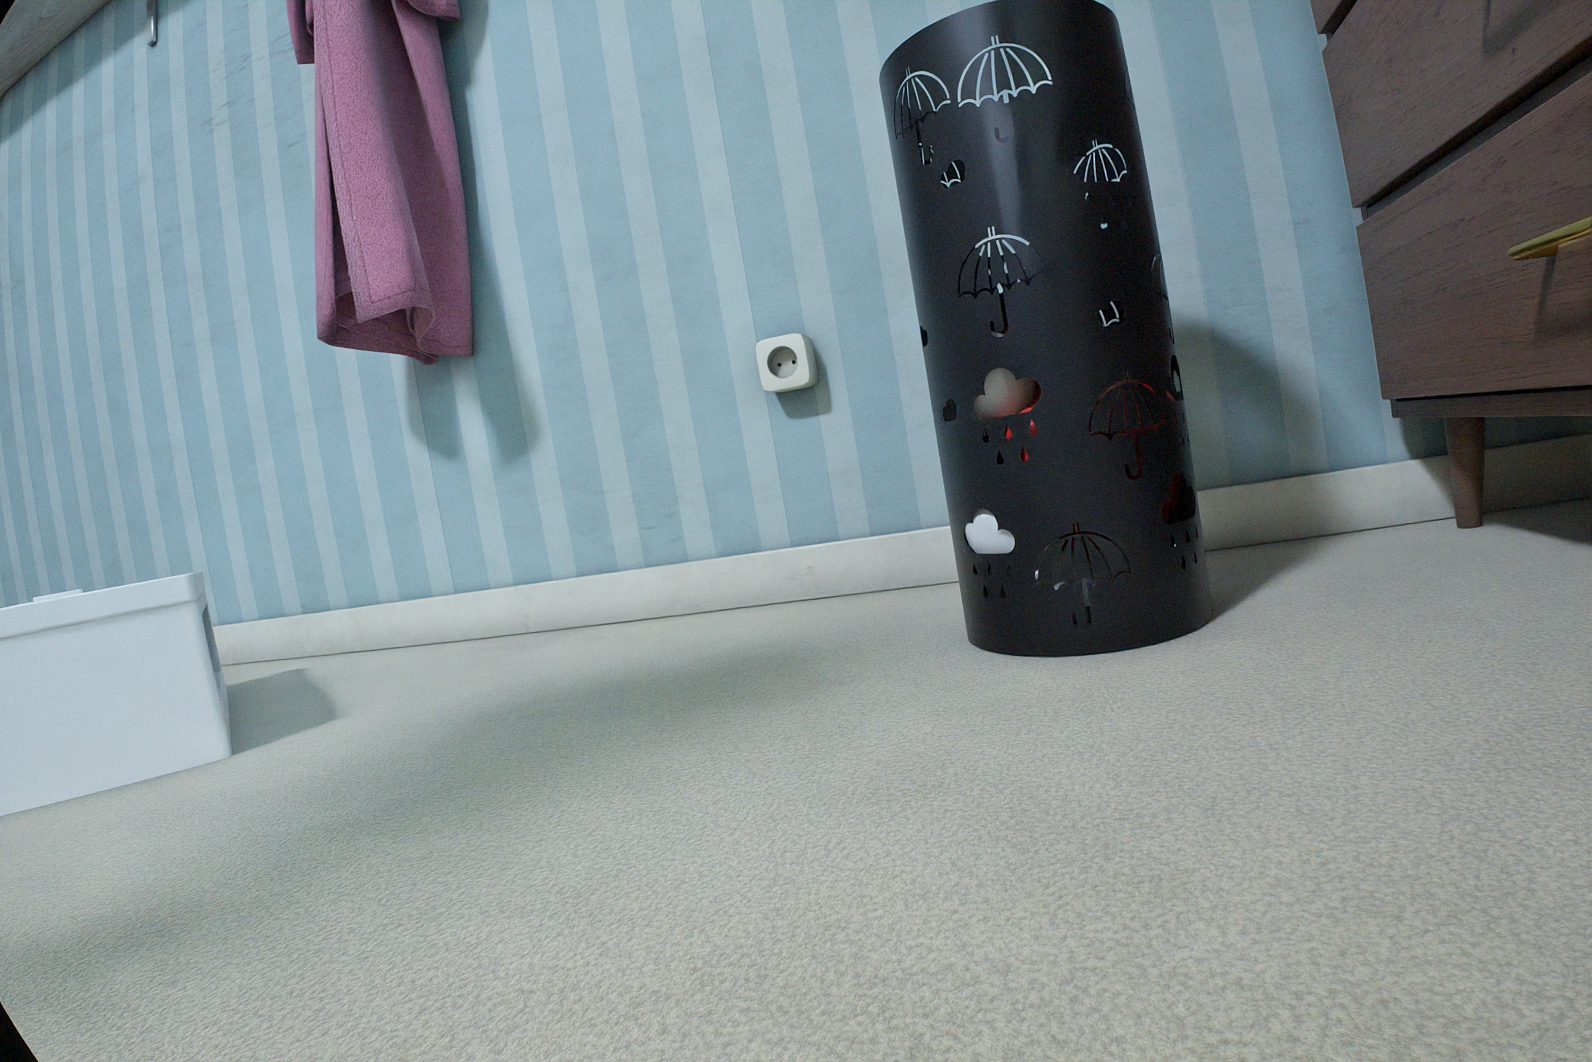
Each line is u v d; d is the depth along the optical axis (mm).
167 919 365
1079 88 568
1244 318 894
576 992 278
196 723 669
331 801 528
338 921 351
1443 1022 188
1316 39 841
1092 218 572
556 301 1107
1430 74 590
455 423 1168
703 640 895
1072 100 567
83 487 1411
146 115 1286
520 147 1099
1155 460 589
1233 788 349
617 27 1046
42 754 591
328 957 319
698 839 393
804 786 438
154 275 1308
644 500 1103
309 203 1202
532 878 375
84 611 619
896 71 622
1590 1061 153
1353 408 873
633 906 336
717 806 430
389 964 310
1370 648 492
